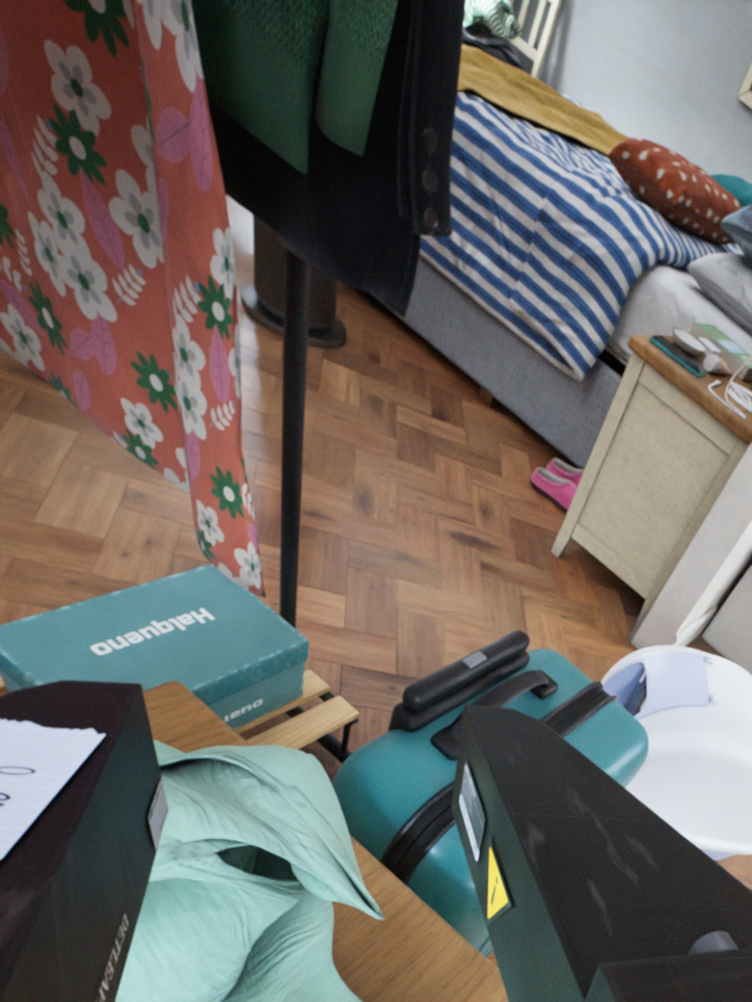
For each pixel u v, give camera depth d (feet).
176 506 4.336
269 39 1.182
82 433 4.335
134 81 1.211
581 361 6.175
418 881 1.767
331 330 6.501
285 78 1.207
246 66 1.230
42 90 1.268
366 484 5.414
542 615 5.461
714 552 4.922
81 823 0.228
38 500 3.874
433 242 6.461
